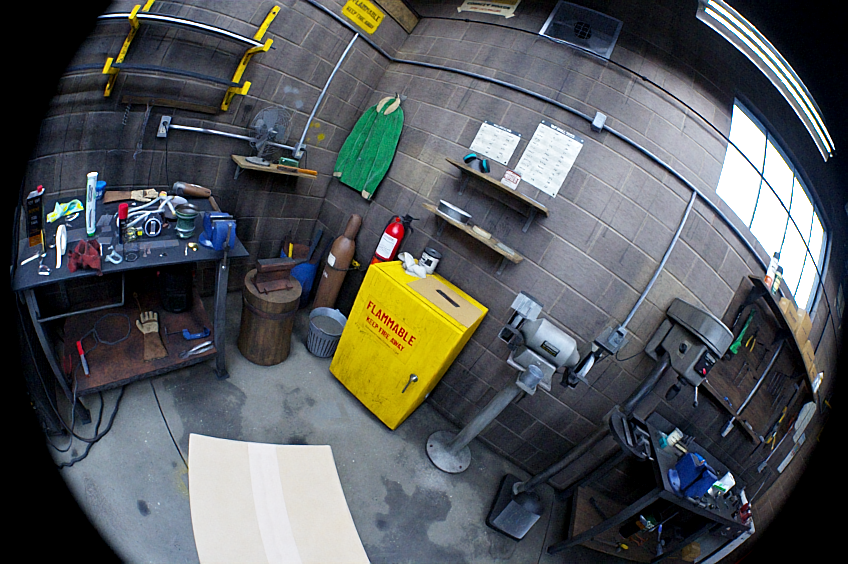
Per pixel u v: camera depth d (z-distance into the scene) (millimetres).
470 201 1552
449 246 1647
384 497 1047
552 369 1098
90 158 341
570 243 1323
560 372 1408
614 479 1229
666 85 855
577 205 1279
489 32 1303
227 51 739
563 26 1205
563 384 1035
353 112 1772
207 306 1476
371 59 1534
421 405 1811
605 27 1005
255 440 968
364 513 914
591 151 1192
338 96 1567
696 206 928
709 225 897
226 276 927
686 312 834
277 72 1088
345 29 1189
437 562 763
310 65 1224
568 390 1390
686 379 677
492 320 1574
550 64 1185
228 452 518
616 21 871
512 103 1347
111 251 412
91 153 334
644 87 940
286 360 1552
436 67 1510
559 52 1138
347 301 2098
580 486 1275
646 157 1042
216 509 334
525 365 1155
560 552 893
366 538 786
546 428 1467
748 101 484
